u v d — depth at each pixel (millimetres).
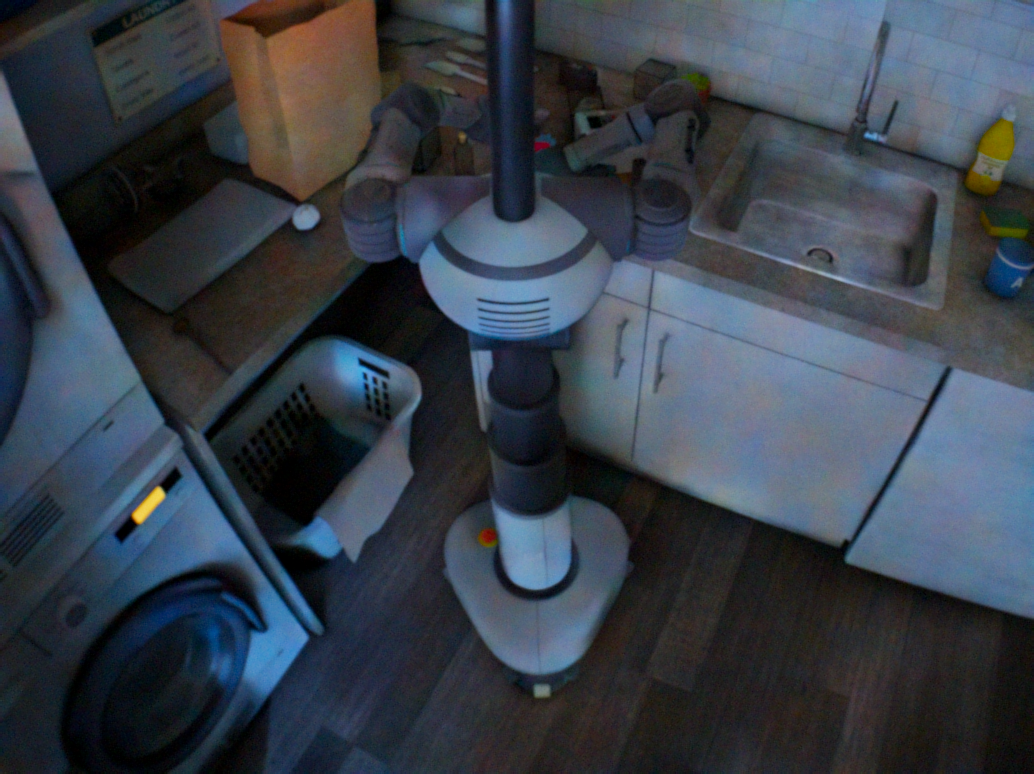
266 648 1341
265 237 1302
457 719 1429
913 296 1353
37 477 755
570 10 1888
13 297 652
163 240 1231
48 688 779
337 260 1280
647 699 1519
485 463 1984
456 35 2018
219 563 1154
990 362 1239
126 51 1304
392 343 2282
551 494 1257
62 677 807
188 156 1471
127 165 1368
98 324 825
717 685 1559
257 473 1845
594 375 1722
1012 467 1407
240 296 1181
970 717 1506
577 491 1949
